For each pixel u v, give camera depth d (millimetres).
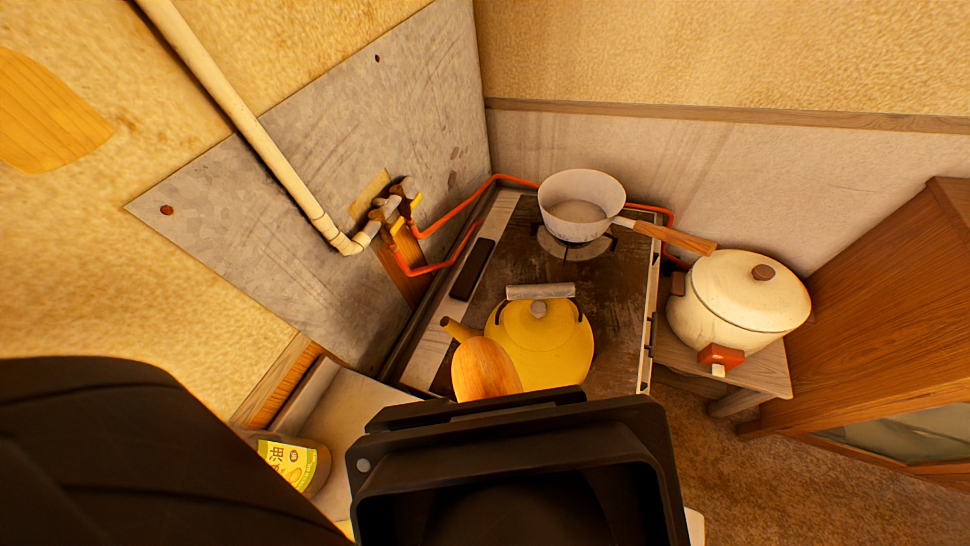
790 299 711
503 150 959
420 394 567
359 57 433
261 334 396
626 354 528
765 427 932
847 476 961
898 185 662
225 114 305
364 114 466
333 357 536
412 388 543
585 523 68
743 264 779
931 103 549
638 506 91
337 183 449
